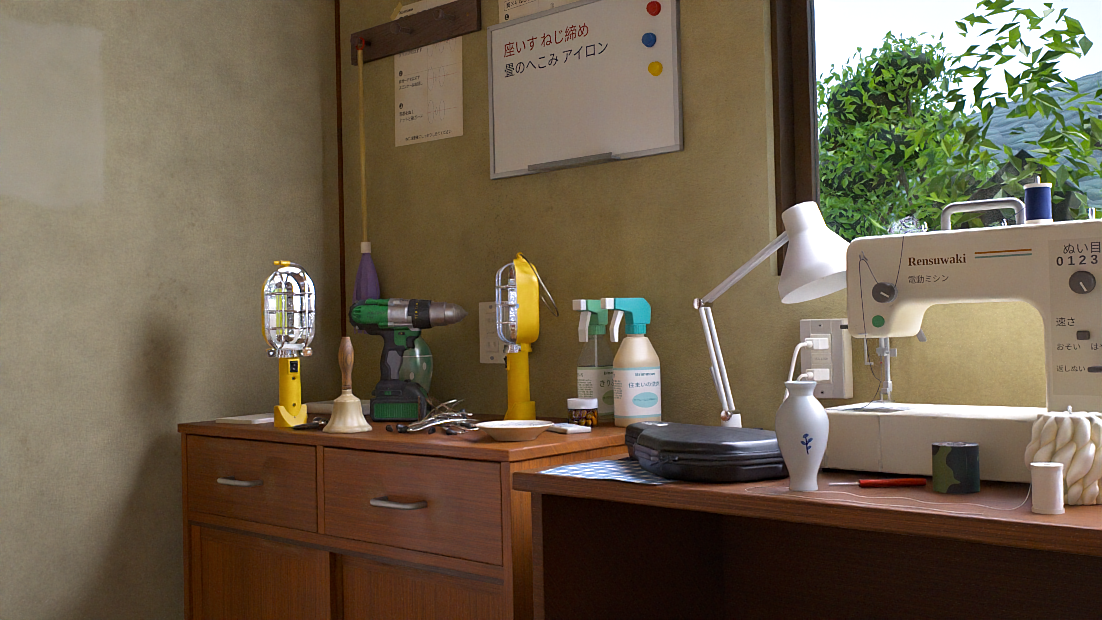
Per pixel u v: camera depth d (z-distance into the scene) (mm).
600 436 1665
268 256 2336
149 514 2119
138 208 2122
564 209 2035
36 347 1969
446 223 2250
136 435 2104
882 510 1091
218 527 2022
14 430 1937
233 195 2278
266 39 2349
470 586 1611
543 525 1426
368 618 1775
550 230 2058
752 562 1697
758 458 1283
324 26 2464
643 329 1818
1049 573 1404
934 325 1565
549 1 2058
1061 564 1394
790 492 1202
